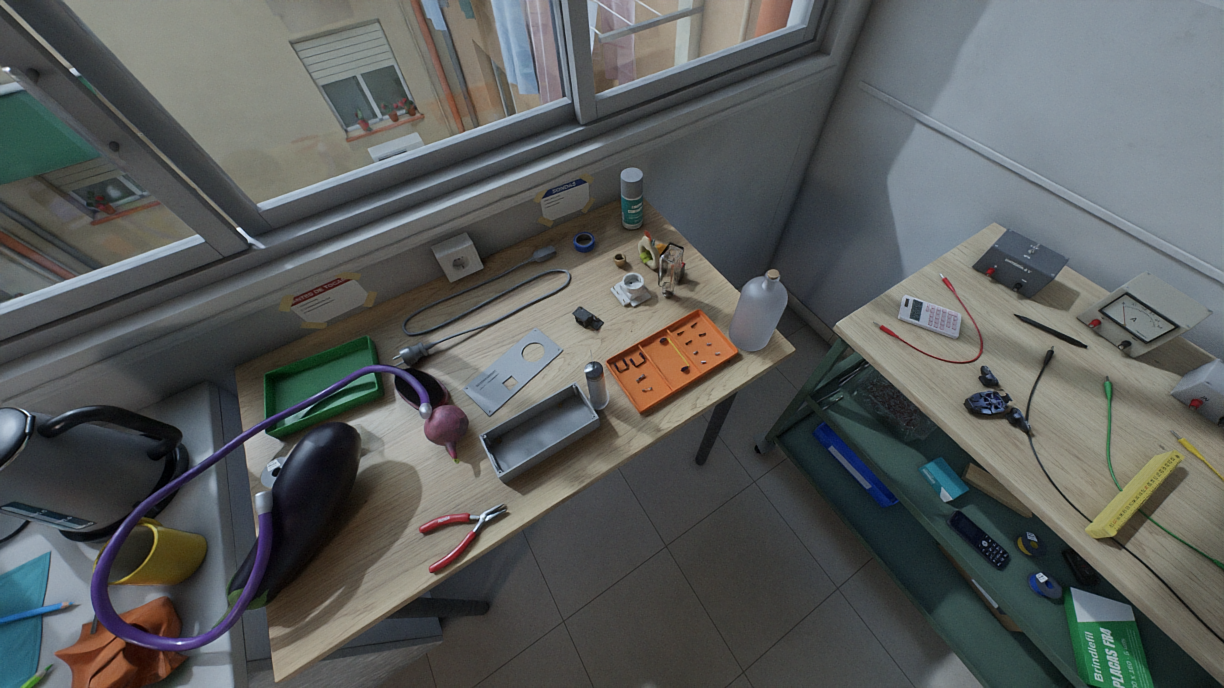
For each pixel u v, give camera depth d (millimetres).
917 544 1309
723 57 1061
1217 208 802
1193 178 810
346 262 852
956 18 1001
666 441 1668
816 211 1621
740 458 1625
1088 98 879
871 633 1319
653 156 1102
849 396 1219
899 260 1418
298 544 631
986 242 1062
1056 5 857
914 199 1281
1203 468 753
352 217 837
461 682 1278
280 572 624
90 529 677
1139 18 778
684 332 898
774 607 1362
